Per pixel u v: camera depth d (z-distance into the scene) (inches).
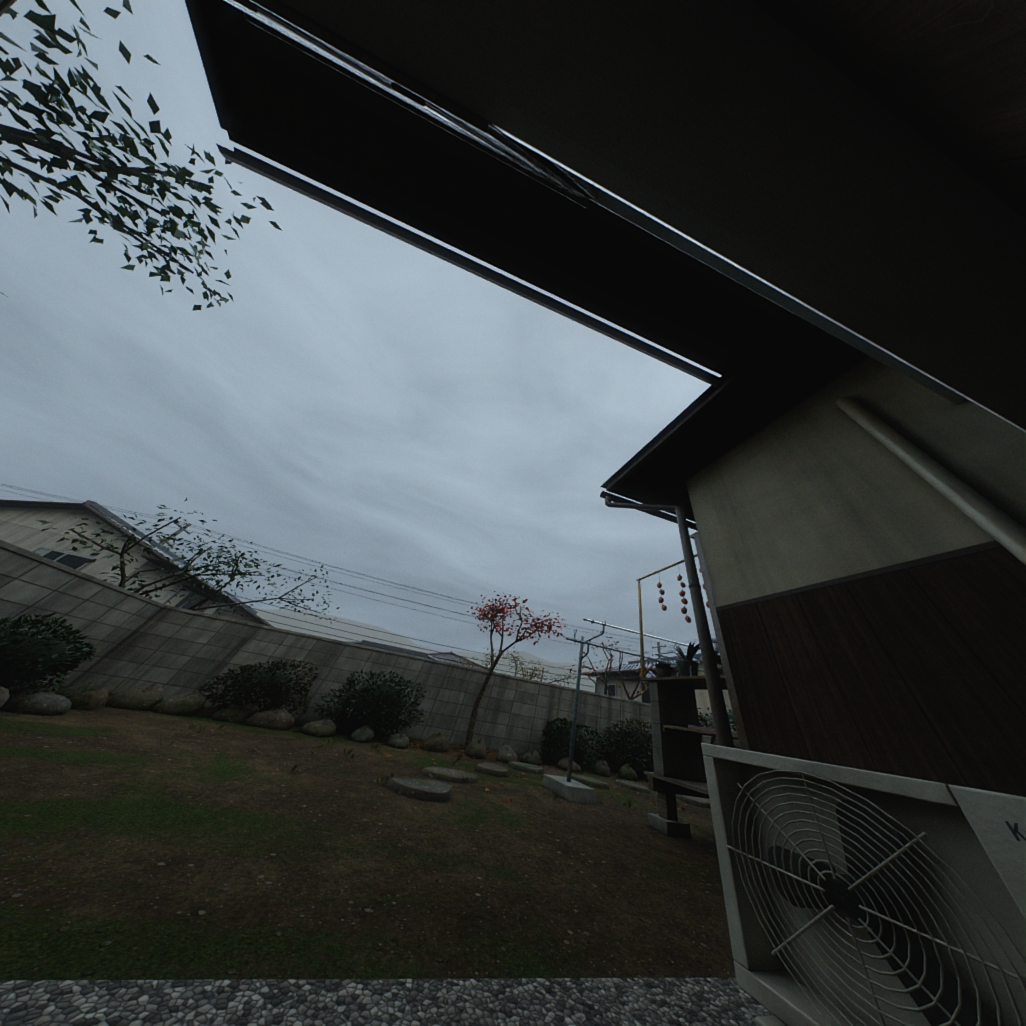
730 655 57.95
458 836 54.84
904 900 24.16
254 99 45.83
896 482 47.47
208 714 130.09
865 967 21.90
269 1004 21.76
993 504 37.51
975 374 11.92
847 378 63.67
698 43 7.14
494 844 54.21
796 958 24.79
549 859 52.21
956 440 43.46
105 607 134.49
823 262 9.92
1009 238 8.91
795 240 9.60
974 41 5.19
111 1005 20.01
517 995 25.86
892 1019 20.17
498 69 7.83
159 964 23.27
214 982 22.57
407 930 30.97
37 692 87.17
